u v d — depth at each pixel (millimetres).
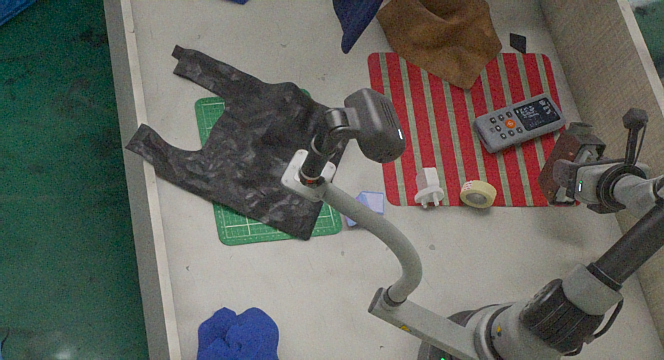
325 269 1438
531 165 1510
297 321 1404
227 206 1479
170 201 1485
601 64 1477
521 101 1530
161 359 1485
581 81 1535
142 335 2147
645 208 1179
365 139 1004
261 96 1551
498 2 1641
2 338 2144
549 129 1509
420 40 1574
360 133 1009
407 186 1494
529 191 1491
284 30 1617
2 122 2373
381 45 1605
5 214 2270
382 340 1393
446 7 1570
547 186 1400
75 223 2260
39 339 2143
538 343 1135
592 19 1490
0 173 2315
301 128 1524
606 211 1287
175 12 1632
